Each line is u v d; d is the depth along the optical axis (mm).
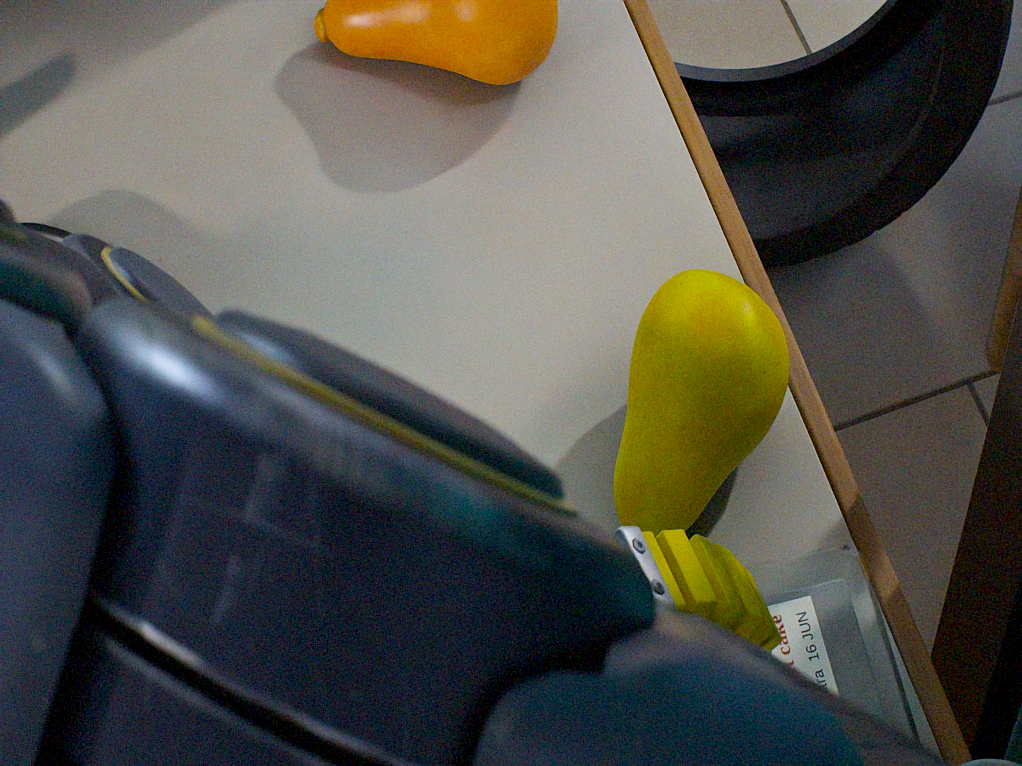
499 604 139
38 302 162
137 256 366
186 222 874
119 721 138
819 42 2267
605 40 933
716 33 2275
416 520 137
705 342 753
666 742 145
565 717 141
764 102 2149
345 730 136
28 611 138
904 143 1894
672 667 149
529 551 141
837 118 2099
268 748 136
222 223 873
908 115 2017
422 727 138
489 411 816
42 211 879
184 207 879
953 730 732
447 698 138
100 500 139
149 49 935
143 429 141
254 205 879
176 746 136
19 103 917
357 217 874
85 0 954
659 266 857
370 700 137
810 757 153
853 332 2034
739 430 759
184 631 137
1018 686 820
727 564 584
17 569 138
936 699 739
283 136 902
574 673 142
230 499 137
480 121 905
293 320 843
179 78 923
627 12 944
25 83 924
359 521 136
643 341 771
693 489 757
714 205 877
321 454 136
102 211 878
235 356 145
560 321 841
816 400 817
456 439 148
